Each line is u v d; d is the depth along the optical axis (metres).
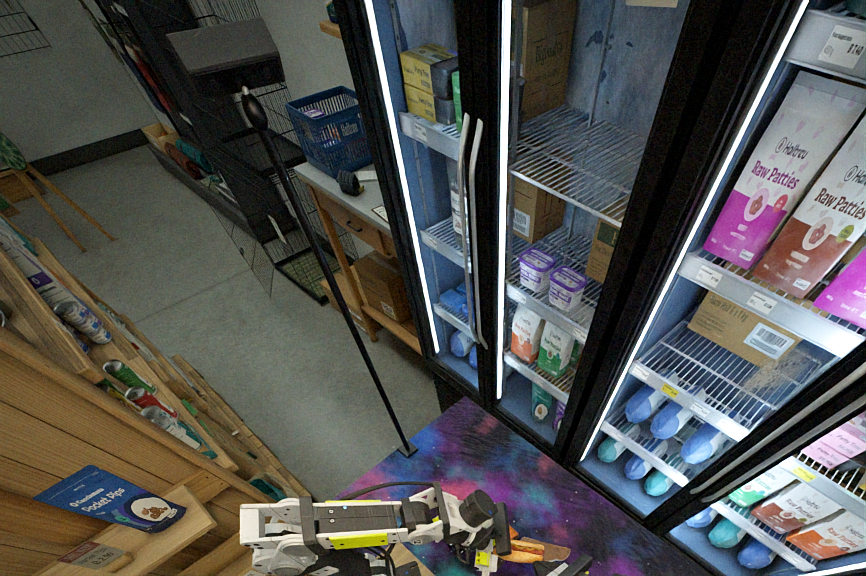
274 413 2.048
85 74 2.918
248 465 1.542
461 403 1.011
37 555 0.767
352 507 0.391
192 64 0.291
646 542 0.842
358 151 1.438
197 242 2.728
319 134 1.295
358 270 1.847
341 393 2.118
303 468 1.896
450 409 1.002
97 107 3.058
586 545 0.836
